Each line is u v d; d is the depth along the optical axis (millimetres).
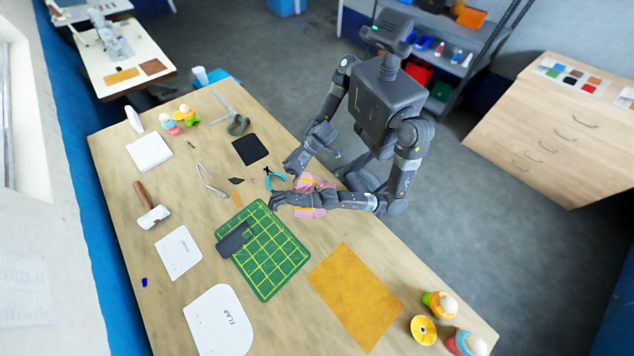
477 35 1757
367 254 836
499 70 2092
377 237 872
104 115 1868
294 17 3865
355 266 811
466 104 2501
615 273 1529
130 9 2303
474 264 1567
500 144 1896
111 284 774
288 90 2703
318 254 837
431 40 2138
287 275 795
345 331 704
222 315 728
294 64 3027
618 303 1380
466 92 2431
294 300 753
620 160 1387
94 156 1111
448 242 1655
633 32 1431
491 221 1746
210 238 874
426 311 733
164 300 755
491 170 2020
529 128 1669
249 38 3448
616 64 1551
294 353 674
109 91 1504
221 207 949
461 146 2183
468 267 1556
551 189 1779
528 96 1569
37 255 599
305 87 2735
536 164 1765
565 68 1586
